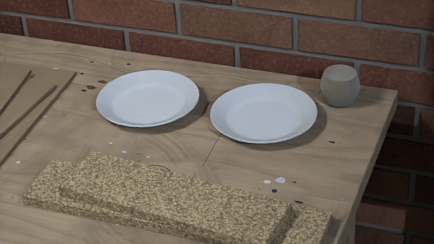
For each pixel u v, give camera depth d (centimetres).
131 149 158.3
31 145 160.8
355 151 154.5
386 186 182.8
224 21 174.7
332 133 158.9
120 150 158.2
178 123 163.8
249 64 178.1
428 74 166.1
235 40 176.3
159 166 154.0
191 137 160.2
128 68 179.6
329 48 170.0
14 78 174.8
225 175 151.1
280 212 137.5
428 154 175.3
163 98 169.7
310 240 134.9
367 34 165.9
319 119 162.5
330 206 143.5
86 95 172.7
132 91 172.1
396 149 177.1
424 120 171.6
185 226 137.1
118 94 171.1
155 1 177.9
